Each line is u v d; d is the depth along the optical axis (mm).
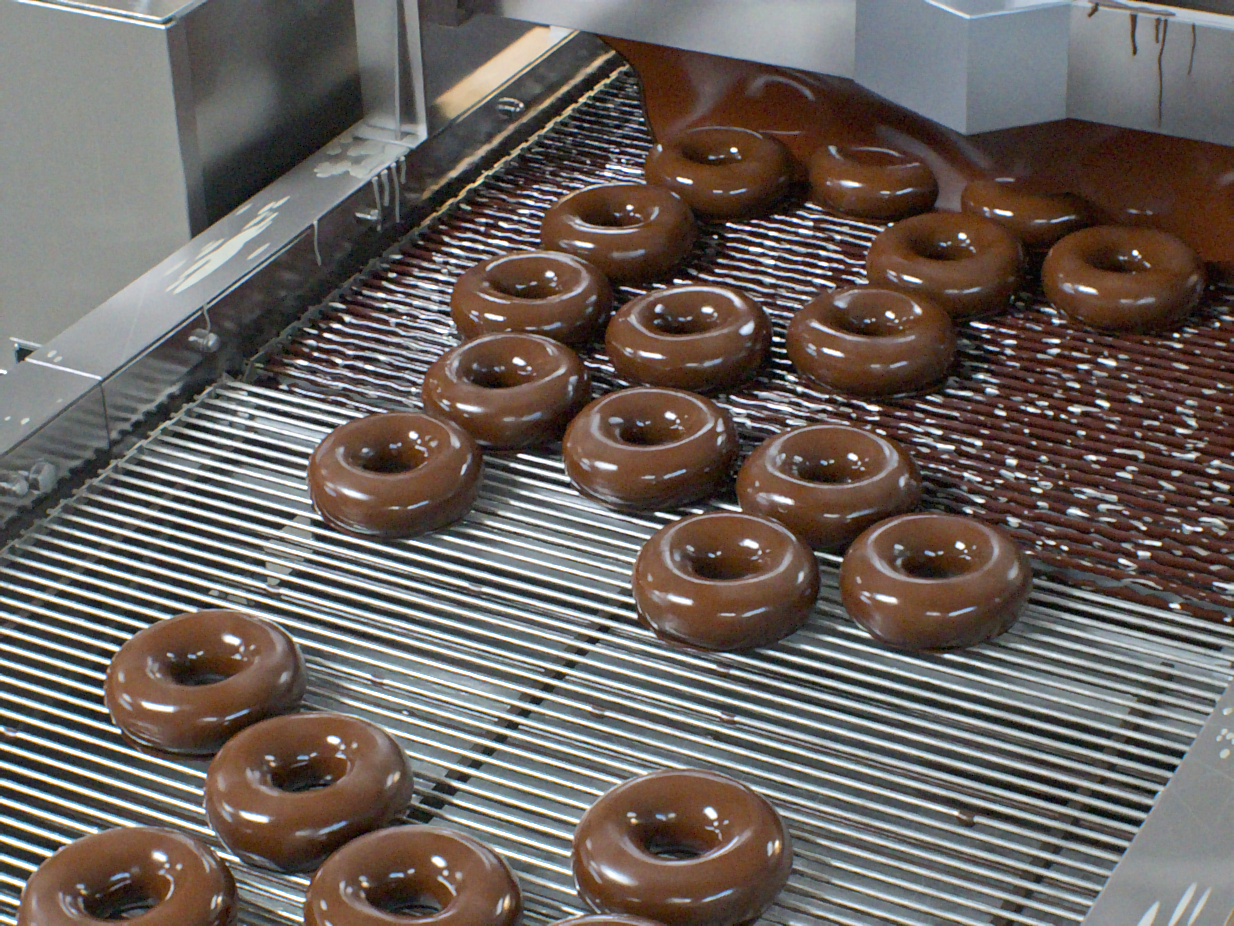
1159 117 1651
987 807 1332
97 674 1444
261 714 1376
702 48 1774
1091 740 1371
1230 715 1305
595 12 1798
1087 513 1536
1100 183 1773
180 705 1370
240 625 1419
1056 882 1417
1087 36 1650
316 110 1870
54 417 1571
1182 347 1683
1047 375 1750
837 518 1498
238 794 1309
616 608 1476
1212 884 1208
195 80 1748
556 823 1537
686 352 1638
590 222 1789
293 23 1826
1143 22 1630
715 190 1821
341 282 1795
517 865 1512
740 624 1427
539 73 1957
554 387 1605
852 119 1836
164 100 1737
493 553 1527
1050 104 1673
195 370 1677
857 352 1631
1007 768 1641
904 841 1450
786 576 1441
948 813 1330
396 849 1273
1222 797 1256
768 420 1634
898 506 1509
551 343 1647
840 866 1300
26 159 1813
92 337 1640
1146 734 1403
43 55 1766
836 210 1836
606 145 1935
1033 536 1519
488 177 1905
